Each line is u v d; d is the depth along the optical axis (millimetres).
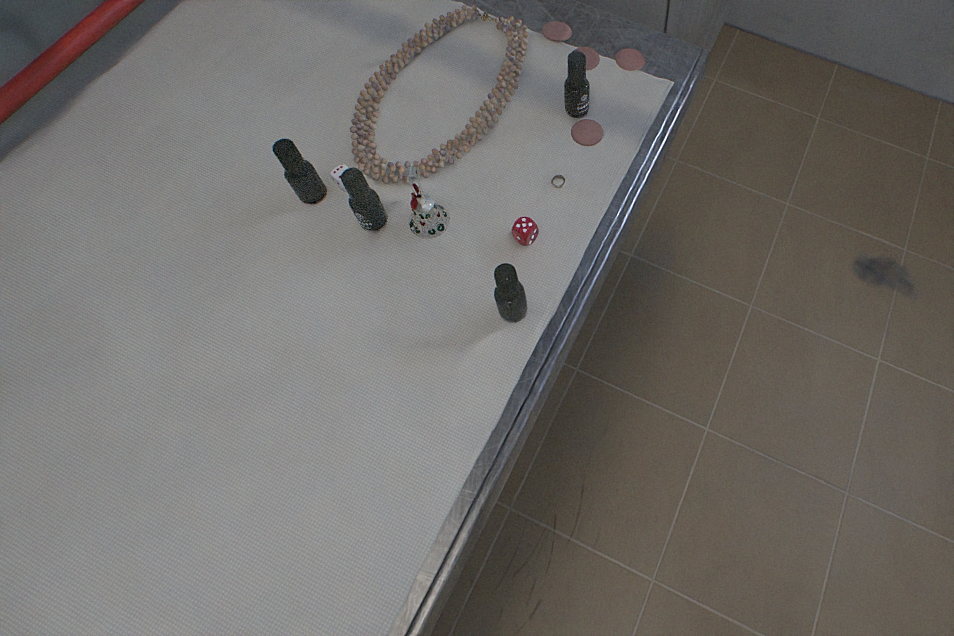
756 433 1274
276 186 466
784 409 1299
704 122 1640
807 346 1366
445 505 373
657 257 1449
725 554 1168
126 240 440
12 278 424
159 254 438
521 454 1232
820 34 1710
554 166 489
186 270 433
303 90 510
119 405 388
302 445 383
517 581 1130
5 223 442
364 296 431
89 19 478
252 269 435
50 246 436
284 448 381
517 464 1223
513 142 497
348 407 395
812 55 1767
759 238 1486
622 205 478
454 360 413
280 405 393
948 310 1423
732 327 1378
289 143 419
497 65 533
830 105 1688
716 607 1127
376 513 368
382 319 423
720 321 1383
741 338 1367
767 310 1401
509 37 535
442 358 413
